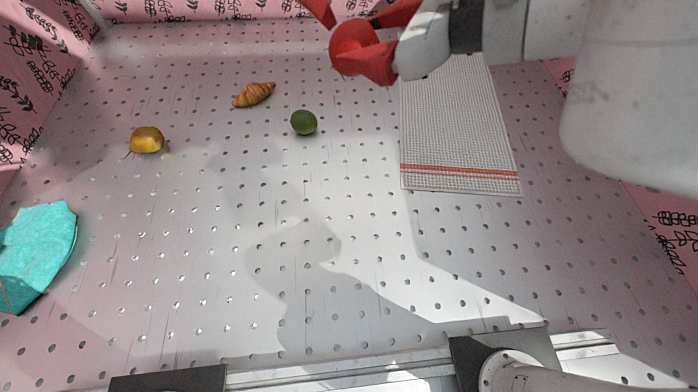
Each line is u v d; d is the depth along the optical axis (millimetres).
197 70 801
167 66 806
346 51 285
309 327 487
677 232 548
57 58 733
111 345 466
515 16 183
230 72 801
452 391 448
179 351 465
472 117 736
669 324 505
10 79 619
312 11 204
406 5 275
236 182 625
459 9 210
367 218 591
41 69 689
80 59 802
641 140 130
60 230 525
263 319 491
